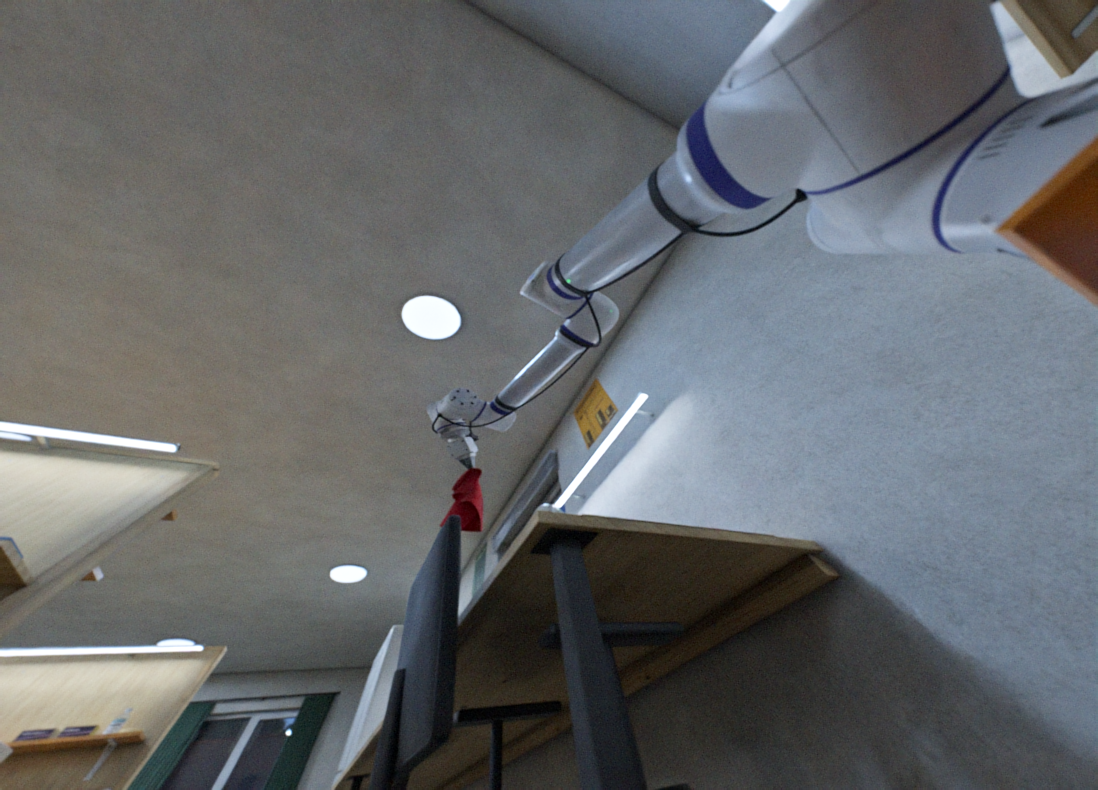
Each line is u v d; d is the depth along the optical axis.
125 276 1.751
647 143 1.731
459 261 1.941
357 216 1.740
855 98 0.278
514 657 0.875
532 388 1.021
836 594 0.707
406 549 3.585
